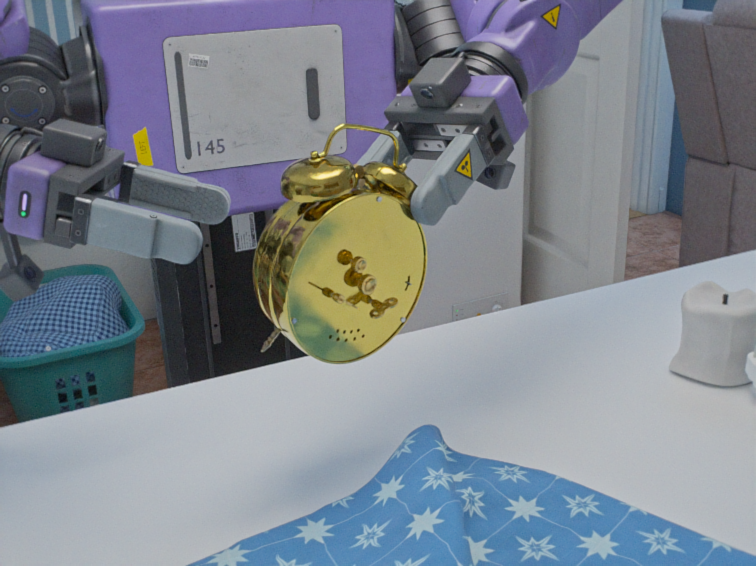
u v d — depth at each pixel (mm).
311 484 678
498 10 728
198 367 1301
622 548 594
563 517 627
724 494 648
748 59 2143
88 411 789
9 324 2158
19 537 628
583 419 751
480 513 626
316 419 765
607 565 579
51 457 722
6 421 2251
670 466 683
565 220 2479
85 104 951
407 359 863
